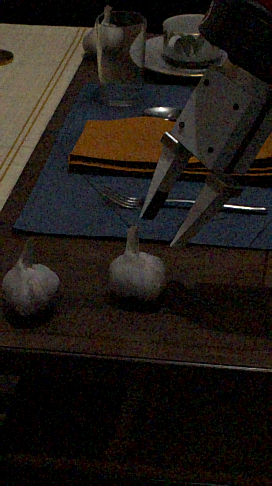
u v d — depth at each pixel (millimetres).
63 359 1213
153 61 1854
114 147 1578
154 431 1564
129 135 1612
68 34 1987
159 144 1592
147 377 1207
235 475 1527
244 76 1180
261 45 1154
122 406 1605
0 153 1604
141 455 1536
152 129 1623
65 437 1559
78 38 1974
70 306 1283
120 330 1243
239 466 1524
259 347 1215
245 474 1525
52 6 3801
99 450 1545
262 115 1198
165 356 1202
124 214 1453
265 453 1529
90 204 1476
